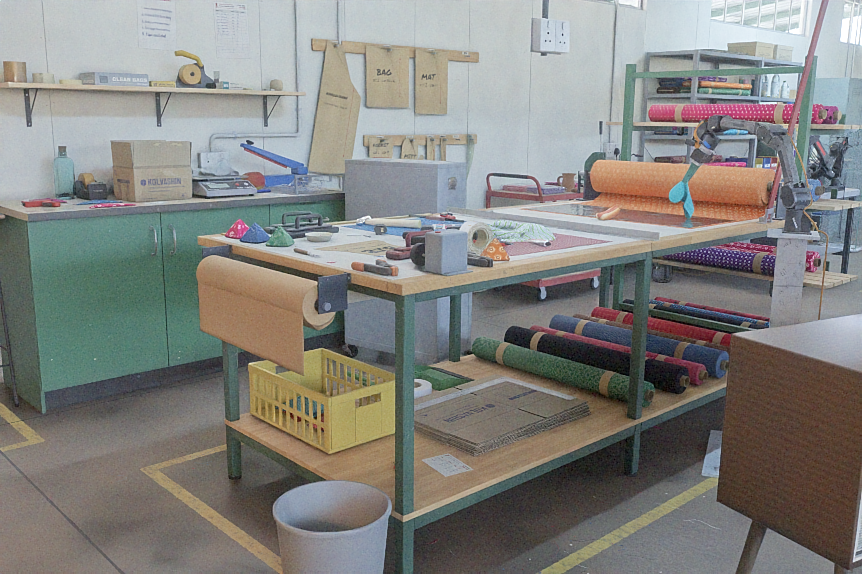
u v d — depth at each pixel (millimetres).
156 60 4375
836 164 6748
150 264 3895
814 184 3893
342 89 5172
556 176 6777
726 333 3864
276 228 2939
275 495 2915
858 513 1728
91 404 3808
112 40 4205
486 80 6058
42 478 3032
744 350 1943
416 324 4271
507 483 2587
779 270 3054
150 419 3628
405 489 2283
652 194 3969
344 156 5264
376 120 5430
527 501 2890
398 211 4220
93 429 3507
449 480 2522
